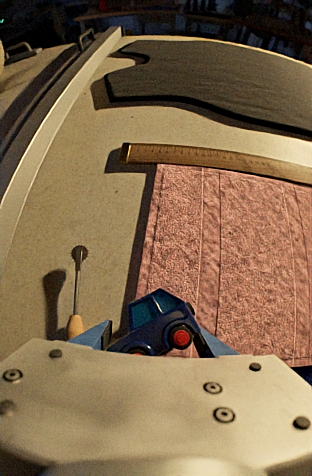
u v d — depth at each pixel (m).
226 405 0.054
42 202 0.236
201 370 0.077
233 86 0.319
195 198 0.225
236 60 0.382
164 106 0.301
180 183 0.233
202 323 0.177
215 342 0.129
